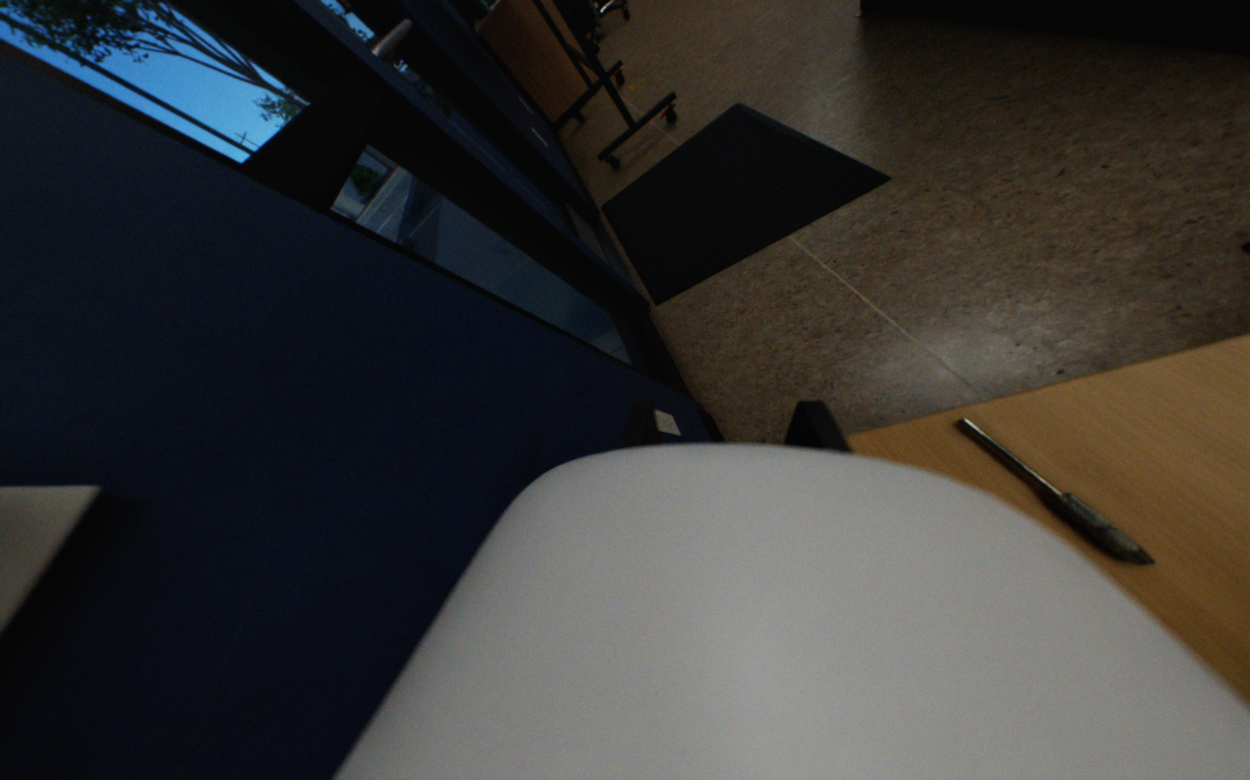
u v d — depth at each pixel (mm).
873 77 1137
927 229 864
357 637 151
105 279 154
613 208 1782
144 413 140
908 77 1060
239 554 138
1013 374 673
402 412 232
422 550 192
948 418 175
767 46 1543
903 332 810
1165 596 123
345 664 143
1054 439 152
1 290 129
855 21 1281
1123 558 130
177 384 152
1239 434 126
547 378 410
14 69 172
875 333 844
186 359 160
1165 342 579
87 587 109
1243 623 113
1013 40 915
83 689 99
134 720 102
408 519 195
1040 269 708
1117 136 716
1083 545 137
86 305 144
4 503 100
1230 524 121
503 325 401
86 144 178
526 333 434
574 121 2616
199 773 105
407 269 323
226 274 195
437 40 1110
